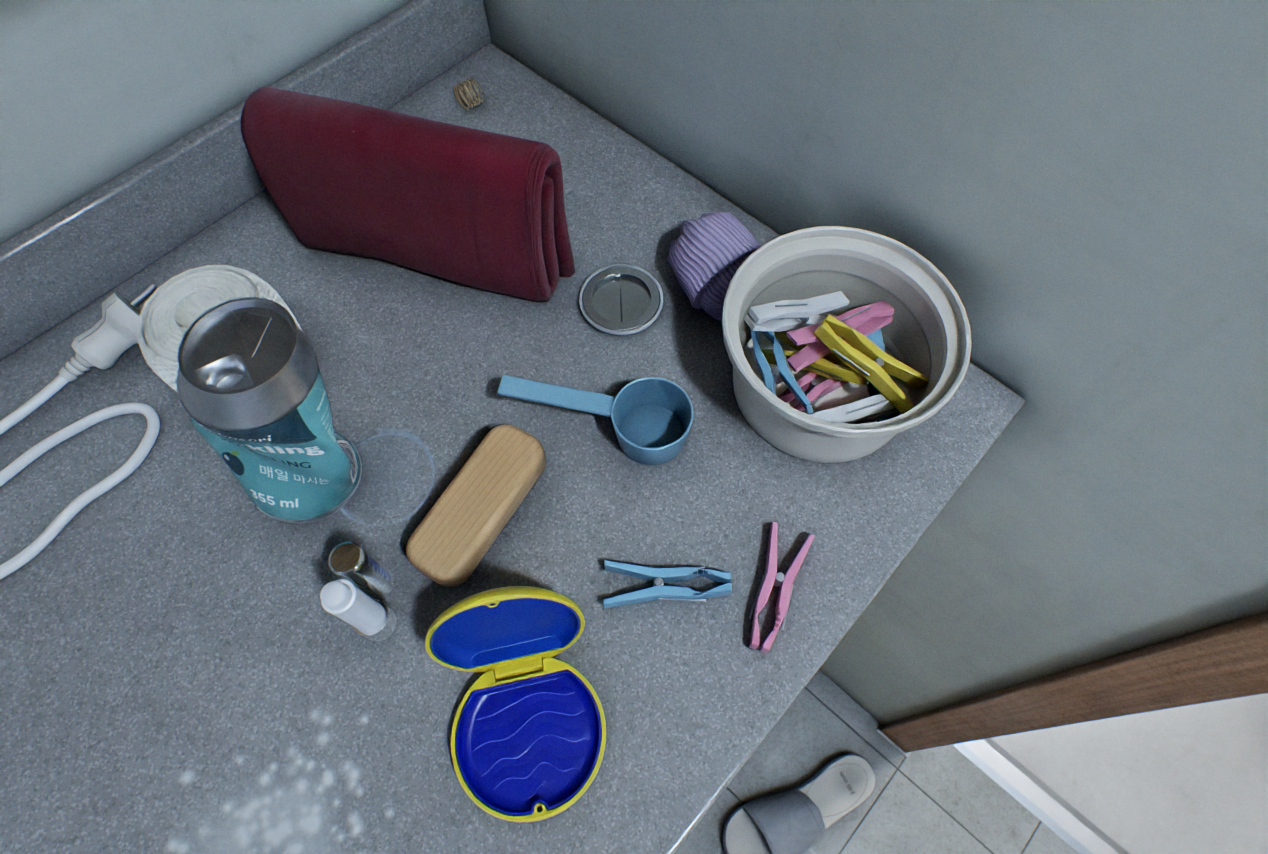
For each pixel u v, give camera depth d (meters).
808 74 0.426
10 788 0.373
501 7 0.588
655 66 0.511
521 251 0.454
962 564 0.680
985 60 0.350
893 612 0.861
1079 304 0.406
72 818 0.367
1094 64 0.319
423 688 0.395
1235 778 1.164
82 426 0.457
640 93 0.542
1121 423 0.441
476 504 0.405
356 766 0.378
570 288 0.512
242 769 0.377
